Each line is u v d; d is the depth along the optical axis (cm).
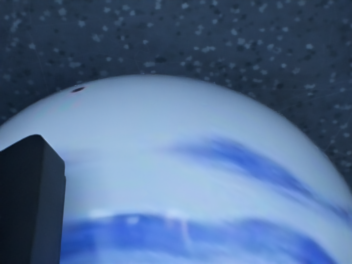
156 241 12.0
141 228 12.1
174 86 14.1
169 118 13.2
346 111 17.4
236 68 16.7
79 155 12.8
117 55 16.5
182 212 12.2
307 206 13.0
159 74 14.9
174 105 13.5
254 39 16.2
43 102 14.5
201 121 13.3
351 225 13.7
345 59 16.5
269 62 16.6
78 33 16.1
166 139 12.9
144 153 12.7
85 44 16.3
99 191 12.4
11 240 10.5
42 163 11.5
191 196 12.3
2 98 17.3
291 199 12.9
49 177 11.5
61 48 16.4
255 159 13.0
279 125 14.2
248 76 16.8
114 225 12.1
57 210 11.2
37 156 11.6
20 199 11.1
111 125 13.1
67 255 12.1
